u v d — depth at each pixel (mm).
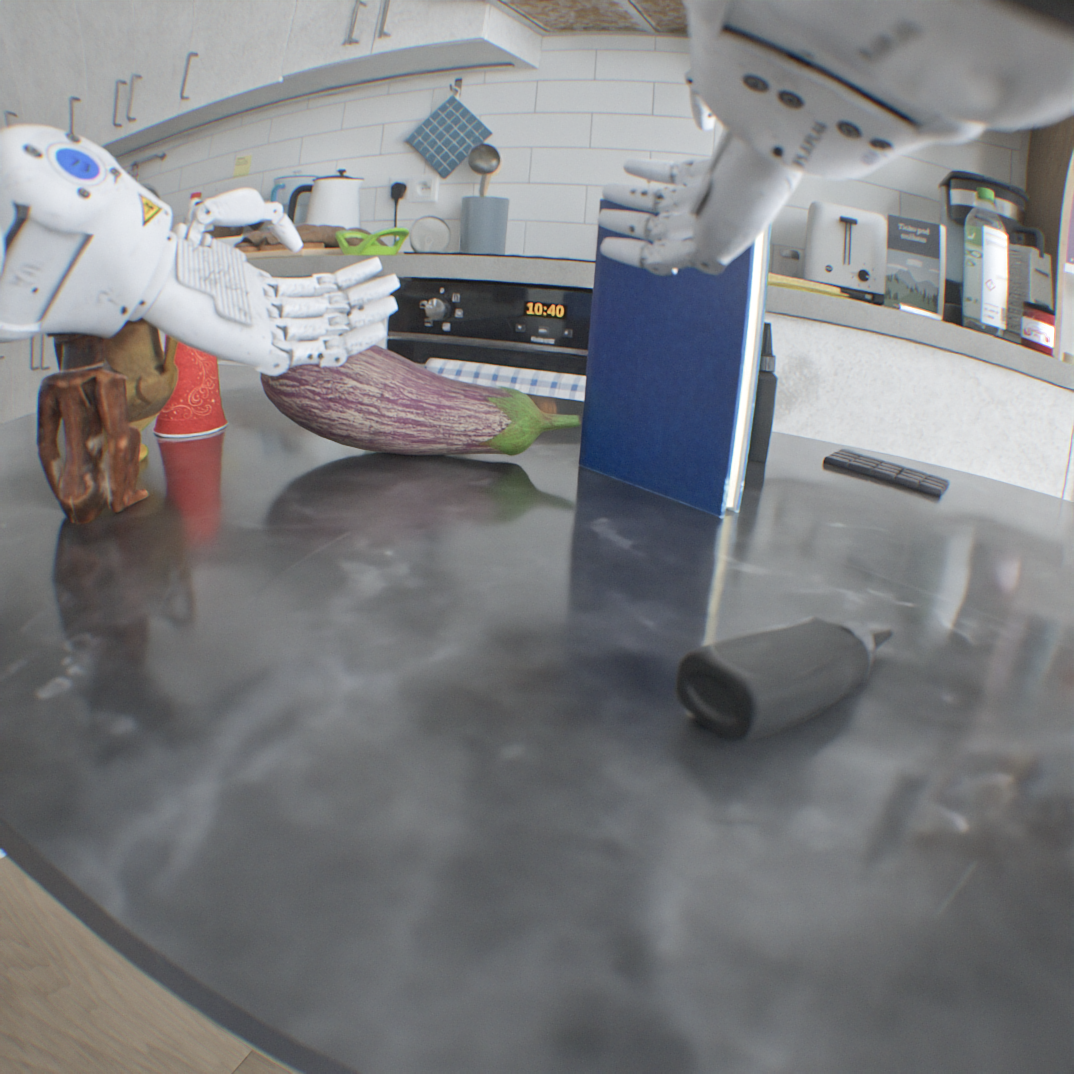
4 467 536
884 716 286
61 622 302
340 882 190
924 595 410
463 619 351
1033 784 229
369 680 294
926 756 257
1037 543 528
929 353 974
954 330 929
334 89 1720
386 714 273
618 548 449
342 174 1707
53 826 177
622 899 193
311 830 209
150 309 338
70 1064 637
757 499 566
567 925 183
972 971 149
